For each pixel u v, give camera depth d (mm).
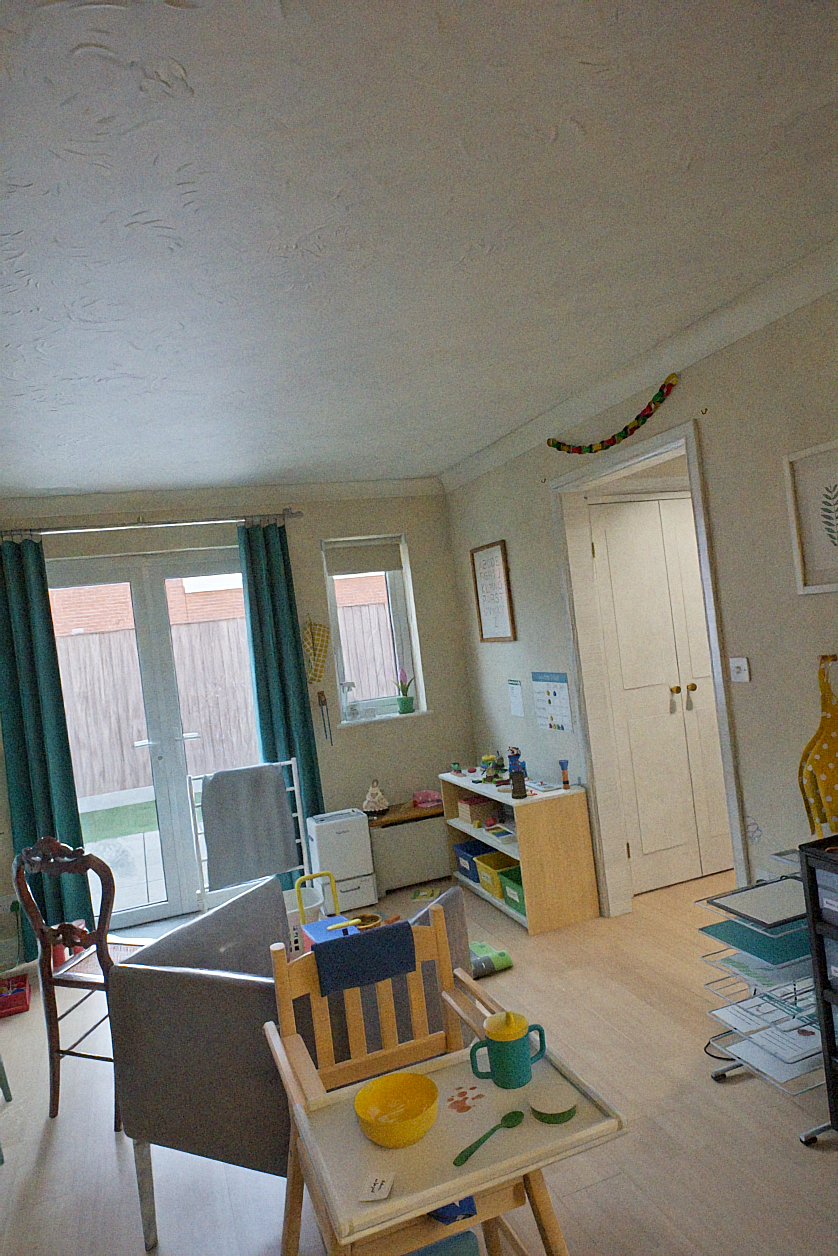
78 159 1430
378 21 1189
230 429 3314
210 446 3553
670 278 2278
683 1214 1912
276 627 4579
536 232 1908
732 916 3618
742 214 1939
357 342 2492
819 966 2050
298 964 1529
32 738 4017
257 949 2279
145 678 4497
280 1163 1764
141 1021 1933
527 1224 1938
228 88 1293
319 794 4572
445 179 1634
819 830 2388
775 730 2660
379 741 4843
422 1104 1203
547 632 4031
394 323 2372
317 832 4212
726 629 2825
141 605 4504
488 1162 1076
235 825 4096
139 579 4506
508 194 1720
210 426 3235
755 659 2710
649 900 3927
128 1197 2205
